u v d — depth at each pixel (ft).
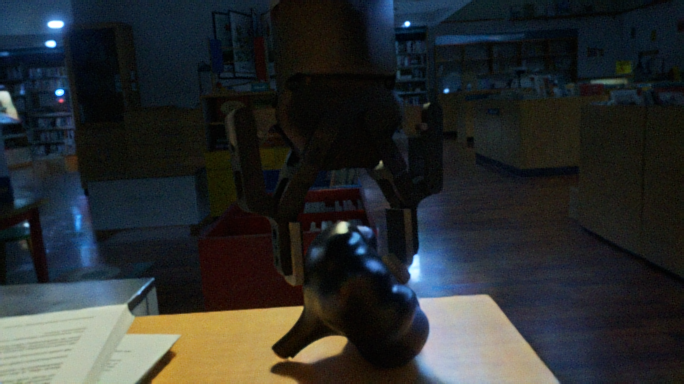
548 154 17.978
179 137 18.286
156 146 18.315
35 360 1.010
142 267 10.242
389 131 1.087
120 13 19.559
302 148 1.020
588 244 10.138
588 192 10.703
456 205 14.276
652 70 33.868
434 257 9.884
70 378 0.933
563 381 5.500
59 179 24.953
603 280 8.247
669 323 6.668
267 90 12.830
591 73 37.887
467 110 31.024
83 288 2.878
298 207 1.007
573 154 18.001
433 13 34.272
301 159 0.998
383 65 0.994
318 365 1.073
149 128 18.207
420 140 1.145
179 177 12.898
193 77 20.012
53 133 36.792
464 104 31.209
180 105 19.093
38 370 0.969
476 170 20.294
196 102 20.169
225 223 5.789
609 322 6.792
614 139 9.588
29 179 25.631
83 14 19.529
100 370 1.008
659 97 8.200
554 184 16.496
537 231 11.254
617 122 9.452
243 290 4.900
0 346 1.080
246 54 19.159
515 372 1.004
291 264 1.021
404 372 1.027
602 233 10.235
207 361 1.117
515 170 18.703
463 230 11.678
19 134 32.617
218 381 1.033
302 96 1.010
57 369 0.969
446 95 36.559
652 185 8.519
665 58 31.011
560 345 6.265
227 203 13.137
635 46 35.955
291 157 1.082
